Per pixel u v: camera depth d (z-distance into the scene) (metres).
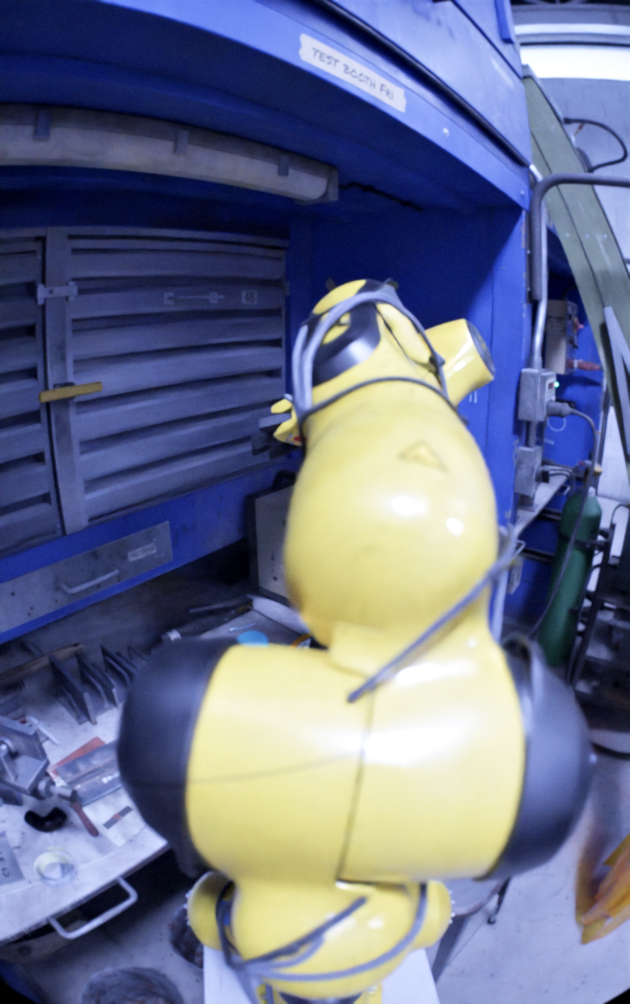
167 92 0.386
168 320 1.048
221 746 0.181
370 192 0.948
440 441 0.243
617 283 1.004
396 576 0.197
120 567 0.999
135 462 1.010
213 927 0.333
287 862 0.173
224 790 0.174
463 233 1.034
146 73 0.359
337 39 0.408
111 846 0.571
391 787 0.170
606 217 1.270
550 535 2.532
